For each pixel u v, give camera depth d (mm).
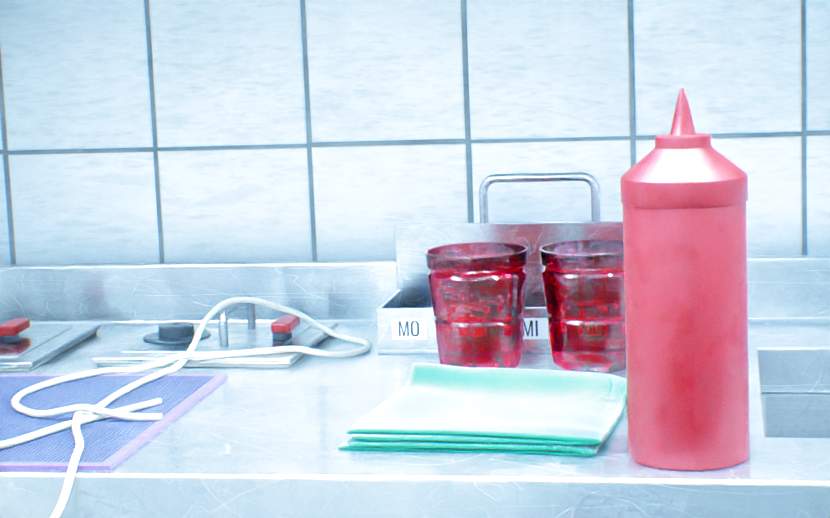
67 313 1700
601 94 1615
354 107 1657
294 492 1140
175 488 1154
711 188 1086
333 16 1648
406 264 1595
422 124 1649
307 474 1139
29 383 1435
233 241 1697
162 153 1696
